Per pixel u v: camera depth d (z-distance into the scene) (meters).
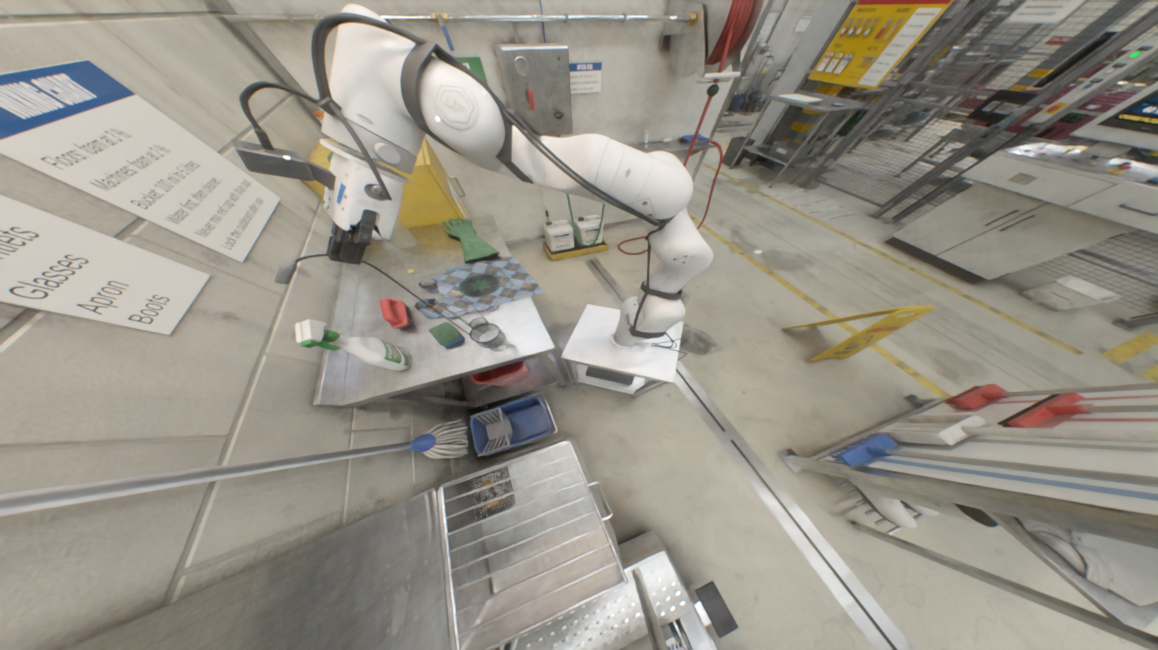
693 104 1.583
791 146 3.017
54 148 0.364
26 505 0.220
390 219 0.287
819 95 2.659
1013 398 1.053
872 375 1.532
